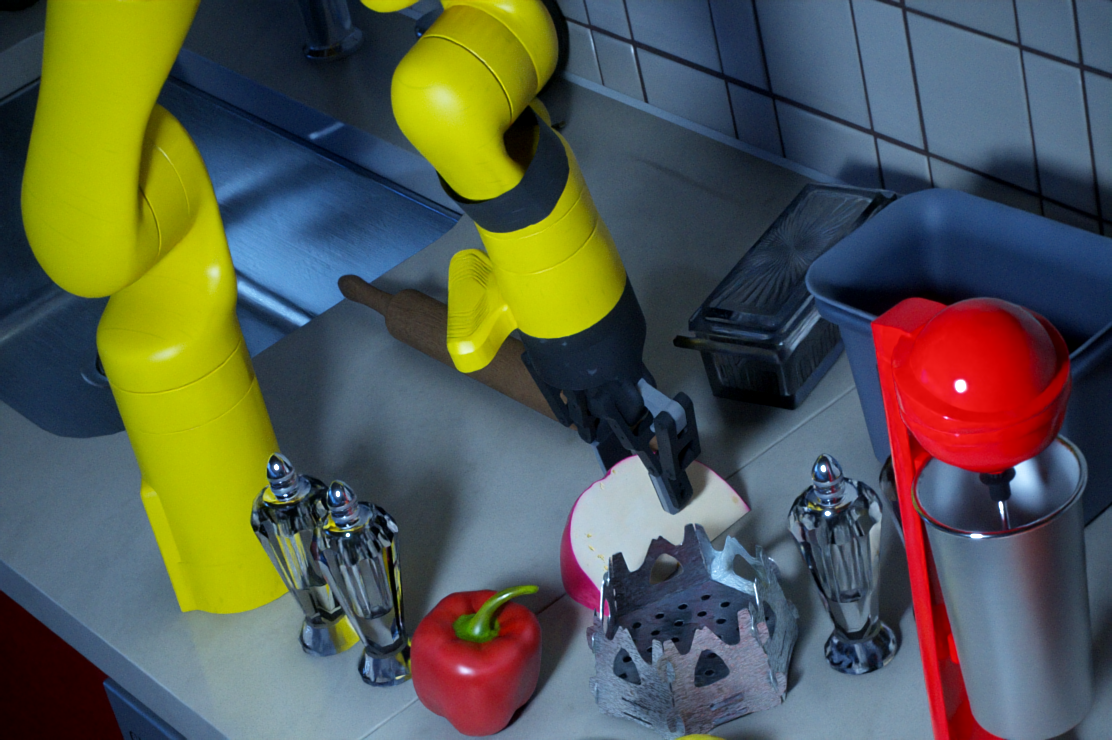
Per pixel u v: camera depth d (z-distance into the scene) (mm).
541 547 1897
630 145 2289
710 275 2109
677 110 2297
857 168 2135
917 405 1373
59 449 2139
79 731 2206
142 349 1814
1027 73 1922
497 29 1613
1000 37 1928
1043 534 1402
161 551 1909
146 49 1644
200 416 1838
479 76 1602
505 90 1613
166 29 1639
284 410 2106
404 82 1608
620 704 1732
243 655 1884
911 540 1490
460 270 1773
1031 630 1435
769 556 1830
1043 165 1957
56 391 2707
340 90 2488
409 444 2031
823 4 2067
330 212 2535
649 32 2272
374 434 2052
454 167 1639
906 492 1473
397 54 2516
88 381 2706
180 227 1787
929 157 2060
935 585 1504
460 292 1759
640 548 1836
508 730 1758
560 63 2408
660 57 2279
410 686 1815
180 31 1650
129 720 2010
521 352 2016
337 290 2602
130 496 2066
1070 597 1435
